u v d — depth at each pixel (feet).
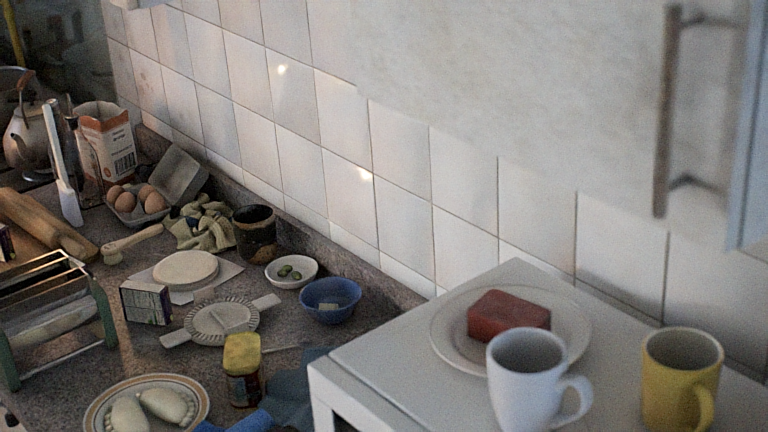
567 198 4.639
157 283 6.549
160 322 6.157
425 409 3.911
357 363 4.180
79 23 8.492
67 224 7.330
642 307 4.511
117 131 7.600
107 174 7.704
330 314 5.927
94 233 7.194
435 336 4.192
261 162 6.837
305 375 5.520
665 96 2.478
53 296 5.702
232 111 6.904
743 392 3.880
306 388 5.418
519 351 3.776
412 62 3.413
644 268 4.417
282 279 6.487
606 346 4.173
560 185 4.645
